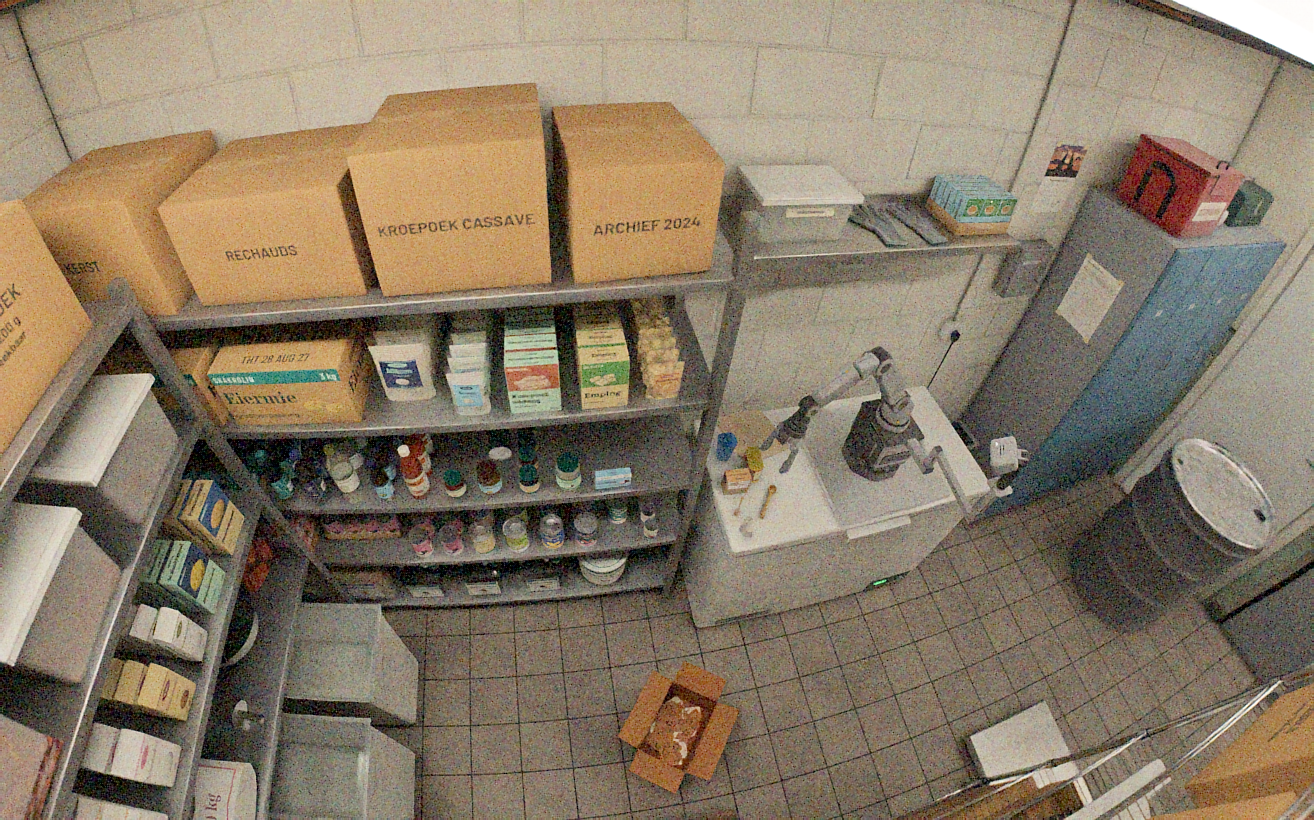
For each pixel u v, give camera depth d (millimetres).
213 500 1153
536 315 1397
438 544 1838
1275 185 1502
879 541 1774
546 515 1835
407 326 1367
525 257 1074
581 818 1493
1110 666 1673
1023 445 2110
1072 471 2292
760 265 1366
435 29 1164
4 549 589
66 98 1052
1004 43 1315
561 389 1419
